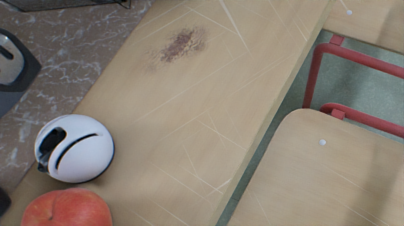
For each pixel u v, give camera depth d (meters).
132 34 0.650
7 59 0.589
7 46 0.586
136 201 0.549
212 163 0.568
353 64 1.388
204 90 0.611
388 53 1.402
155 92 0.611
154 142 0.581
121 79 0.620
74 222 0.466
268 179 0.836
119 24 0.654
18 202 0.551
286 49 0.636
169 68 0.626
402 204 0.813
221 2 0.672
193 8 0.668
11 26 0.655
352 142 0.864
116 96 0.609
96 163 0.537
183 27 0.654
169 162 0.569
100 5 0.669
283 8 0.665
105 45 0.640
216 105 0.601
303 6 0.667
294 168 0.844
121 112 0.599
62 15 0.662
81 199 0.480
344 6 0.996
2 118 0.595
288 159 0.851
